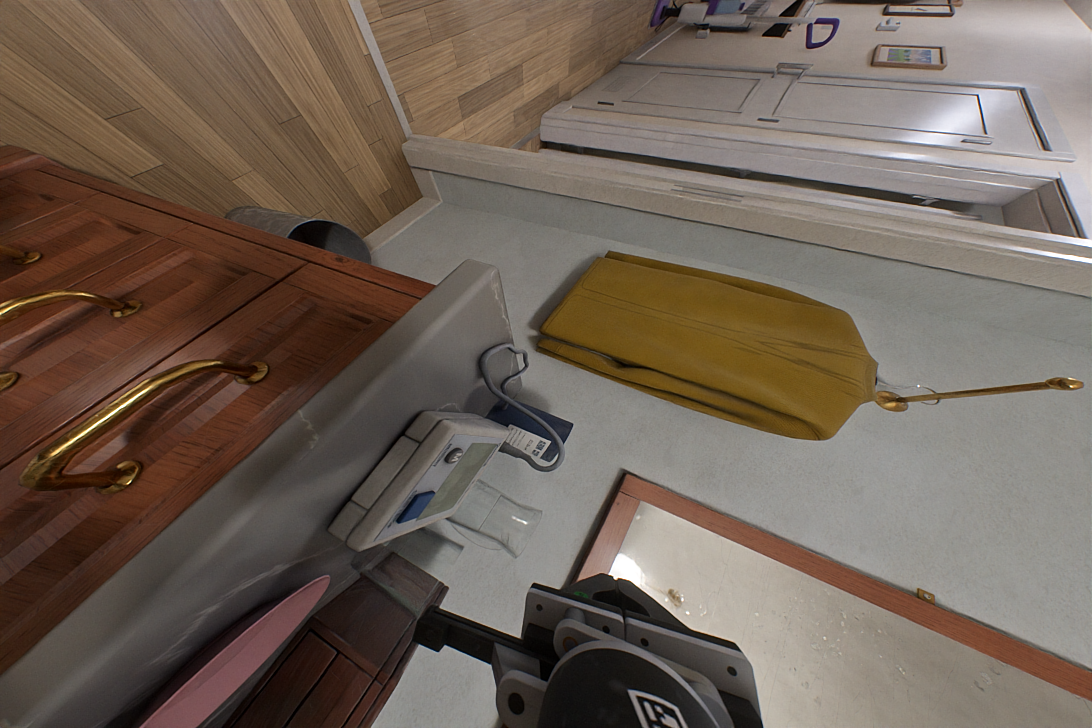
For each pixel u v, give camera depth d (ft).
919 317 2.130
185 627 0.382
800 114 3.948
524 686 0.282
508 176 2.519
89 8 1.214
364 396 0.441
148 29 1.349
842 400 1.584
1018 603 1.303
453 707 1.224
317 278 0.726
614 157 4.663
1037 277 1.667
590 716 0.211
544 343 1.893
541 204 2.703
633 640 0.332
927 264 1.835
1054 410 1.735
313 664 0.761
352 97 2.176
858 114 3.862
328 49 1.913
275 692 0.734
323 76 1.968
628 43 5.317
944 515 1.490
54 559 0.439
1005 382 1.841
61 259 0.839
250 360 0.626
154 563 0.336
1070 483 1.535
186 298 0.731
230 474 0.385
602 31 4.415
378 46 2.135
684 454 1.711
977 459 1.618
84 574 0.417
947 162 3.101
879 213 1.794
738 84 4.608
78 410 0.561
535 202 2.709
